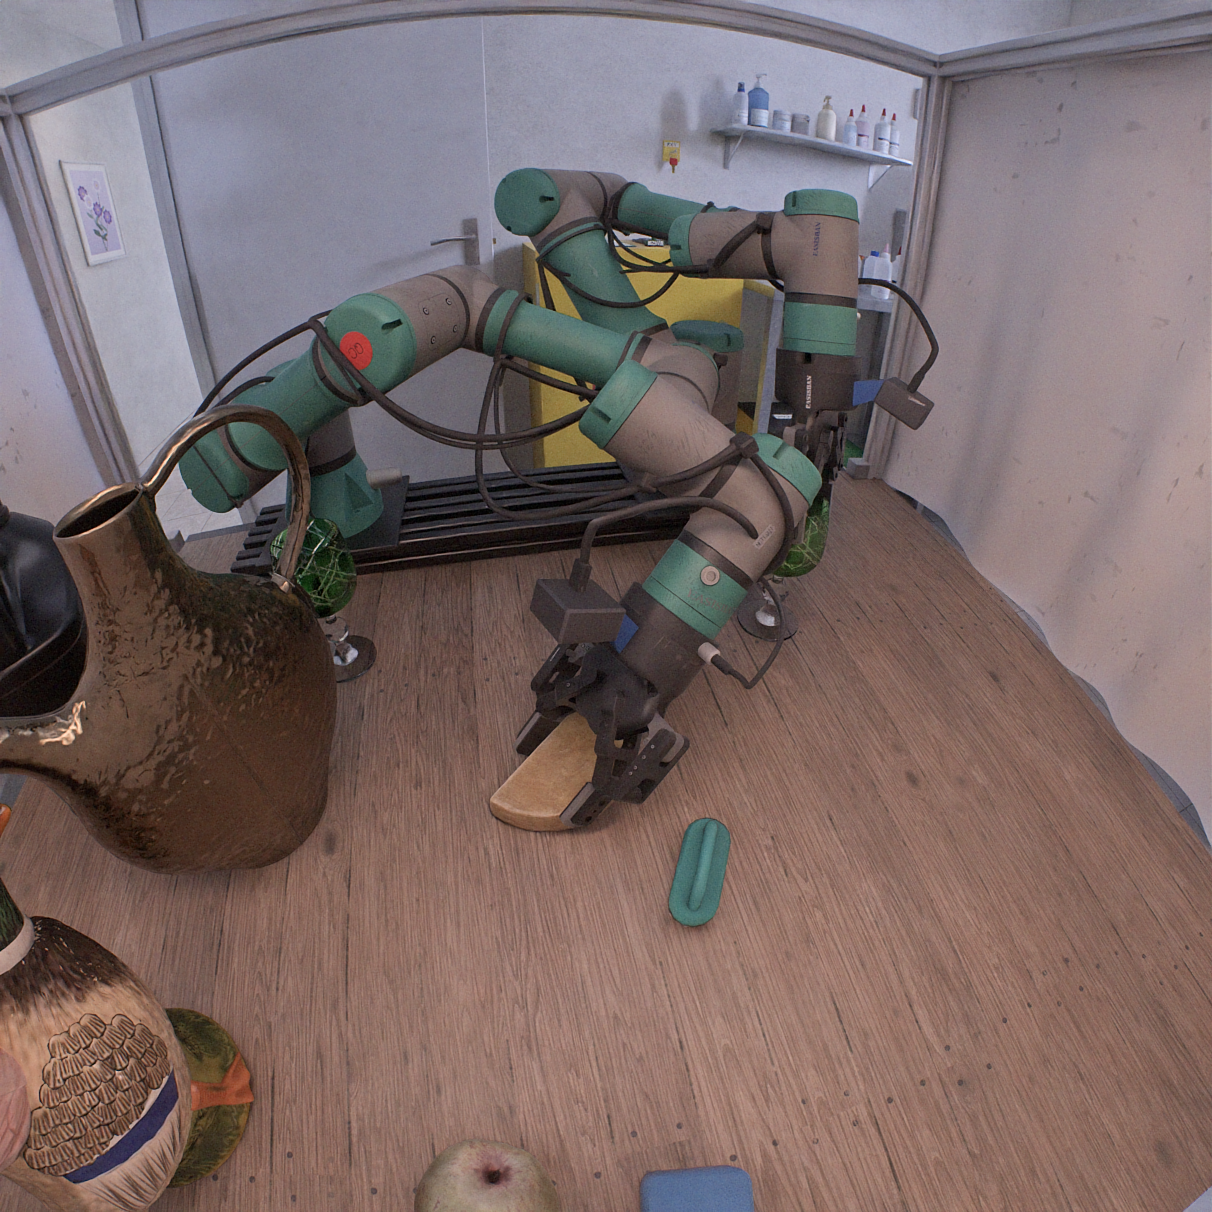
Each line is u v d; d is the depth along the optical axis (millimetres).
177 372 3075
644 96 1331
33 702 298
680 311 1451
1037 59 319
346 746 476
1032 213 443
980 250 542
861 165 1525
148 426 2760
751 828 414
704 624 376
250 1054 269
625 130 1405
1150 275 331
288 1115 242
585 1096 268
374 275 1471
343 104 1106
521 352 444
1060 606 538
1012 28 1137
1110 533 446
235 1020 285
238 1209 192
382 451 1867
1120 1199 164
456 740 484
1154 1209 154
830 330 389
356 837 408
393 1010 307
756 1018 302
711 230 402
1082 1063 232
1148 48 229
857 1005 299
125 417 2504
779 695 517
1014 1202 181
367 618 608
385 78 1078
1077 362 443
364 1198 210
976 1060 253
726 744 477
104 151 1898
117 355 2365
